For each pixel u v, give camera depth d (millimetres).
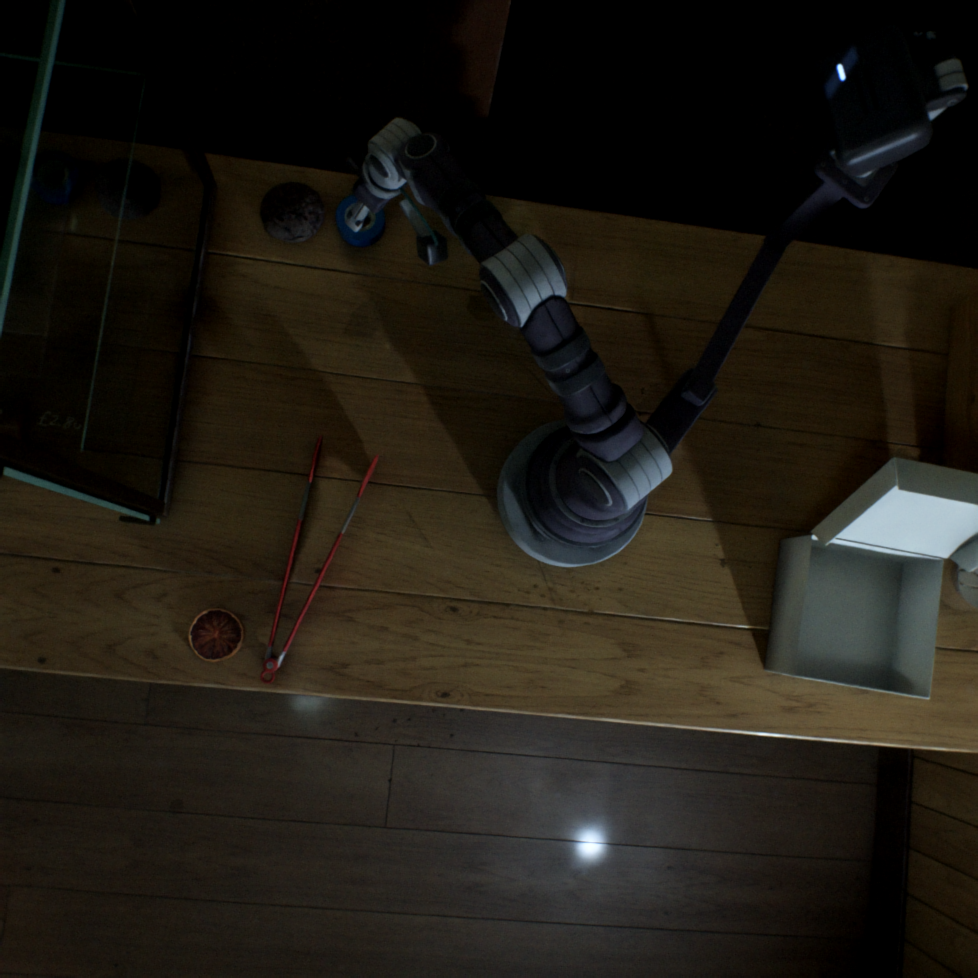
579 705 999
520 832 1870
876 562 1060
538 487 897
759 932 1904
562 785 1892
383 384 1015
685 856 1905
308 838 1817
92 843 1766
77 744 1785
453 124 979
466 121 971
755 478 1056
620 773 1910
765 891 1917
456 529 1006
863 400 1085
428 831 1847
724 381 1066
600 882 1877
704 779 1930
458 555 1002
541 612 1006
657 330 1064
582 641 1008
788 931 1912
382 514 997
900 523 932
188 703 1820
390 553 993
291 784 1826
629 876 1886
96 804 1776
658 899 1887
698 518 1042
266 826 1810
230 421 990
